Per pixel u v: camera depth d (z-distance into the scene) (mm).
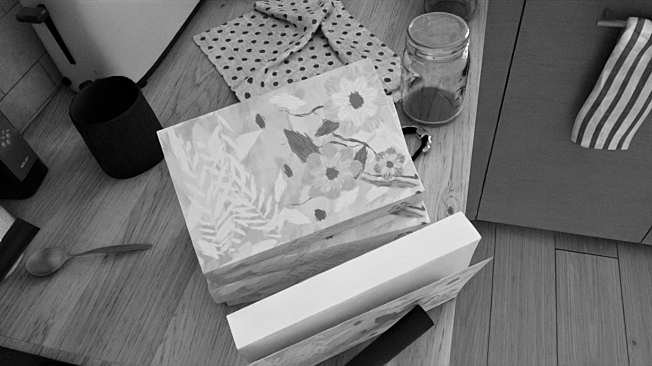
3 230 538
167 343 491
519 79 1075
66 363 482
